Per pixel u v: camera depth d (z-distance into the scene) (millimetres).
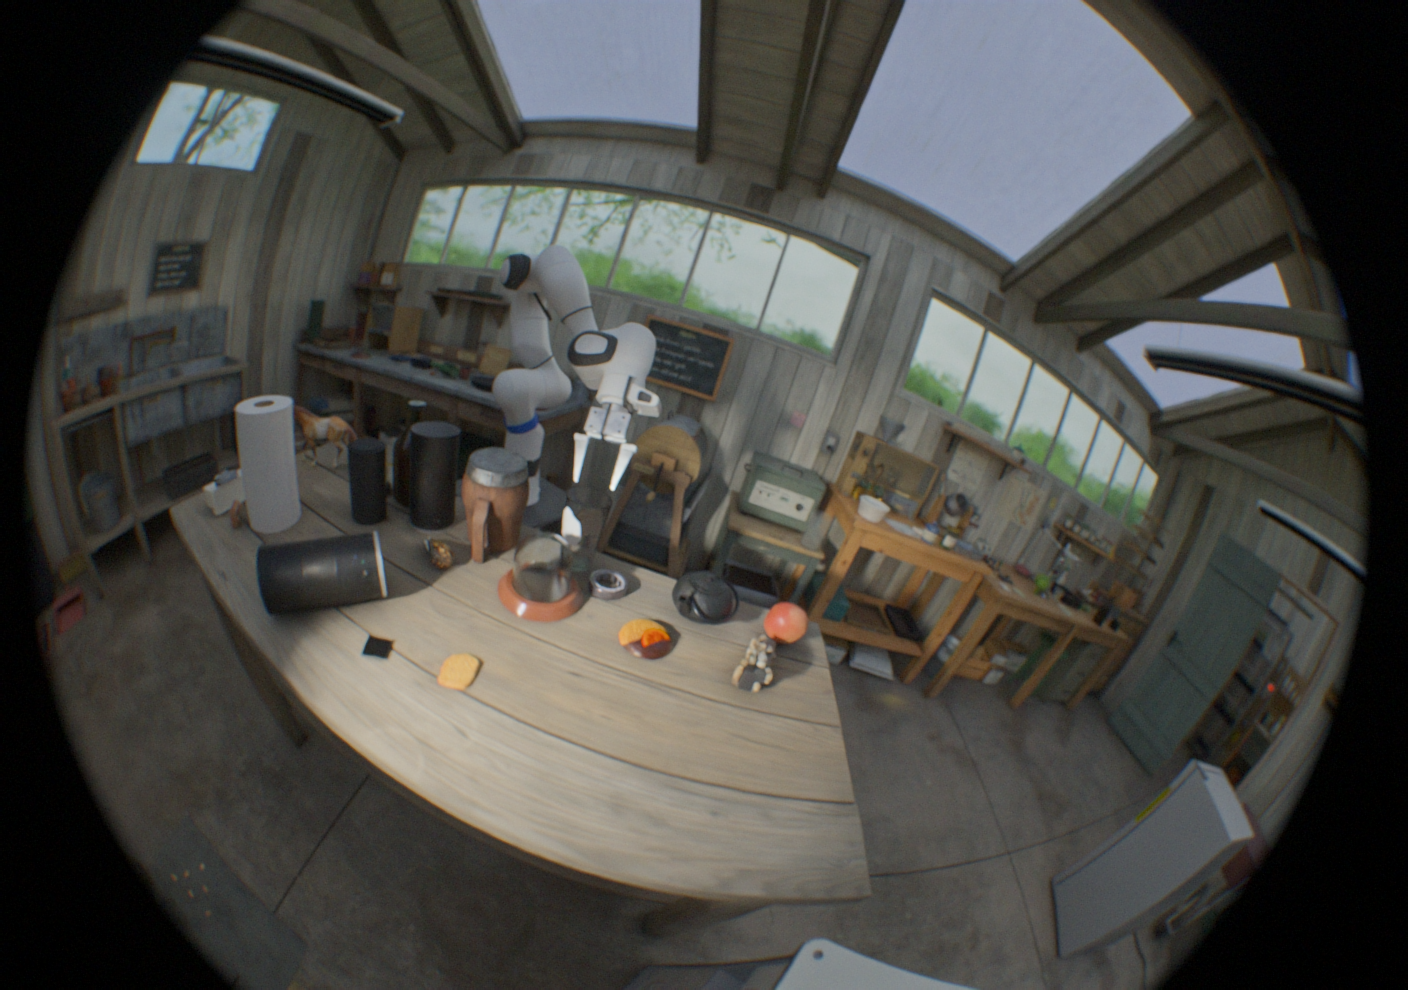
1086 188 727
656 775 380
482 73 993
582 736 399
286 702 563
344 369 1620
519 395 897
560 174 1698
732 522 1758
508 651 478
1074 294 1264
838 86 950
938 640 1786
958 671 2068
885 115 1029
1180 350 567
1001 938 422
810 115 1171
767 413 2077
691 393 2071
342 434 656
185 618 521
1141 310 779
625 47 956
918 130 1027
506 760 331
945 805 1111
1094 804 931
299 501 527
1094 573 2101
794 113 925
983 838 915
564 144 1619
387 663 364
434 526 636
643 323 1984
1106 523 1953
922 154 1152
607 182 1707
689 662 582
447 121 1375
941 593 2316
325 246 1458
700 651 614
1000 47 390
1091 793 1019
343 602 383
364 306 2068
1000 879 692
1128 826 417
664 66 1068
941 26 445
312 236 1302
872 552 2274
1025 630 2346
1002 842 873
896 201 1501
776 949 560
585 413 2126
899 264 1696
